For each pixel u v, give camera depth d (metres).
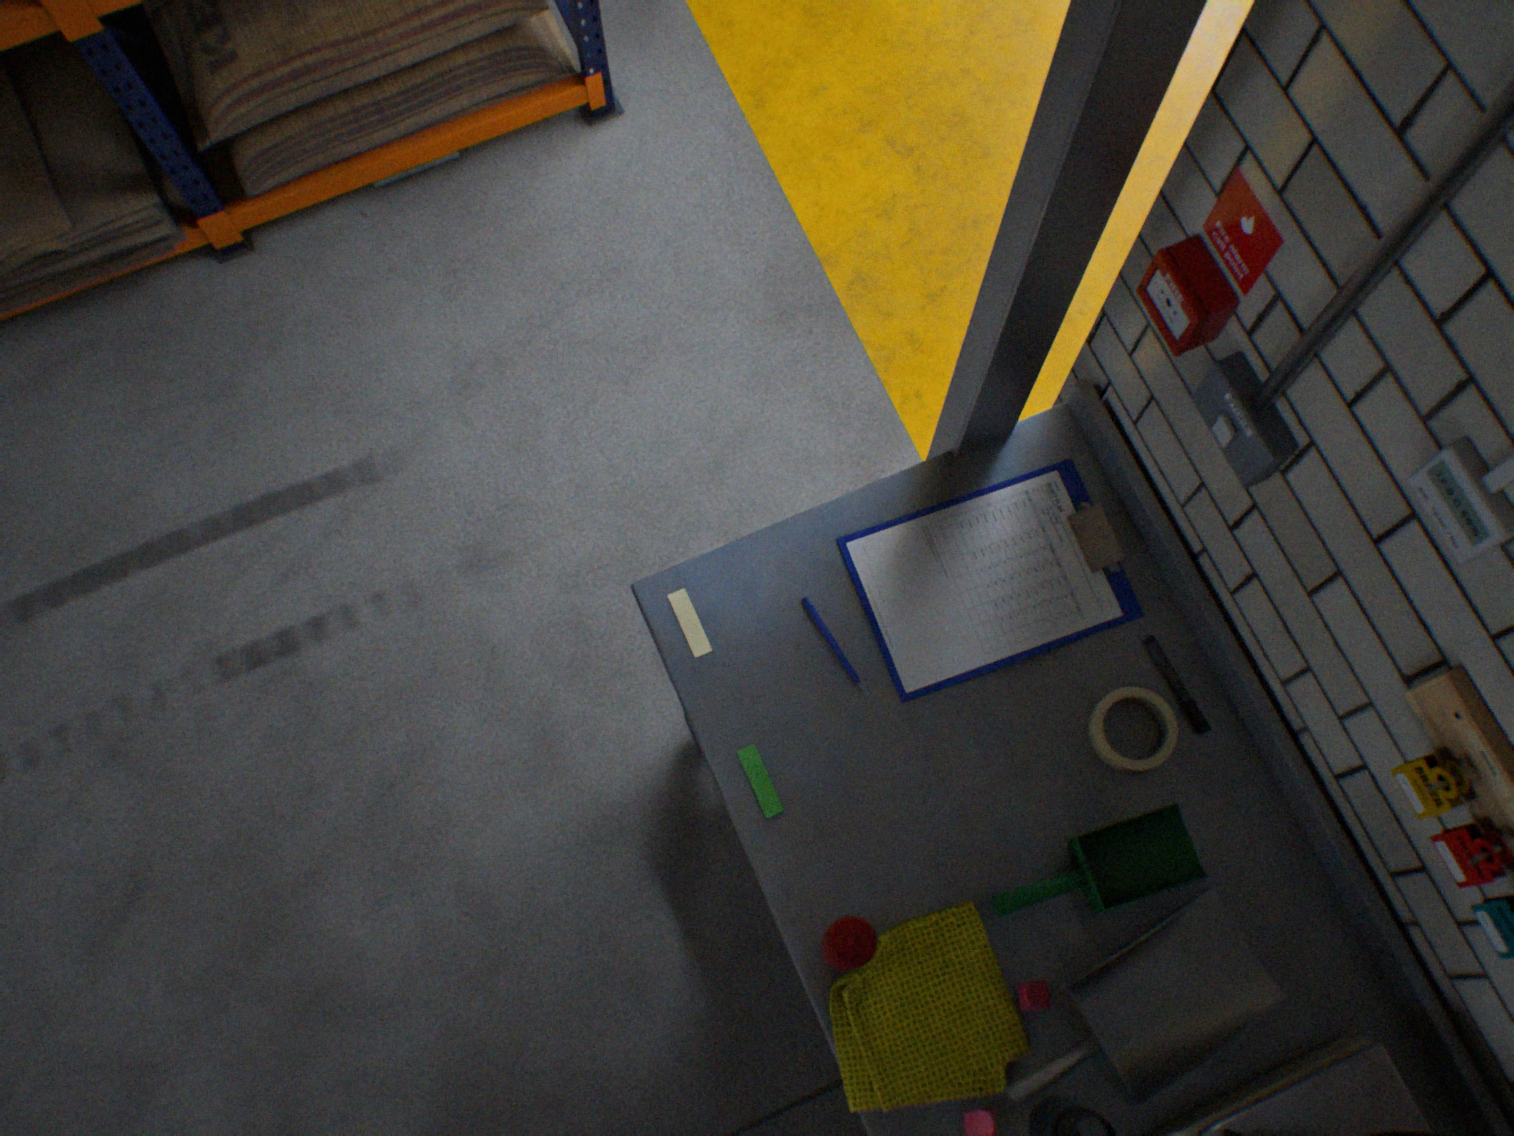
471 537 2.768
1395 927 1.640
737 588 1.822
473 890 2.563
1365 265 1.179
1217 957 1.686
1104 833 1.714
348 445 2.825
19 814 2.601
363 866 2.575
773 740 1.763
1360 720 1.550
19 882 2.564
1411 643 1.390
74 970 2.518
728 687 1.783
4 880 2.565
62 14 2.233
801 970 1.680
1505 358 1.099
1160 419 1.721
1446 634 1.327
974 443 1.853
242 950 2.530
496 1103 2.454
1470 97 1.024
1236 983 1.676
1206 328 1.463
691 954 2.531
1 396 2.853
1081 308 2.925
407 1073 2.468
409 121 2.842
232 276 2.938
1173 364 1.631
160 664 2.687
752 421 2.845
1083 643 1.803
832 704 1.777
